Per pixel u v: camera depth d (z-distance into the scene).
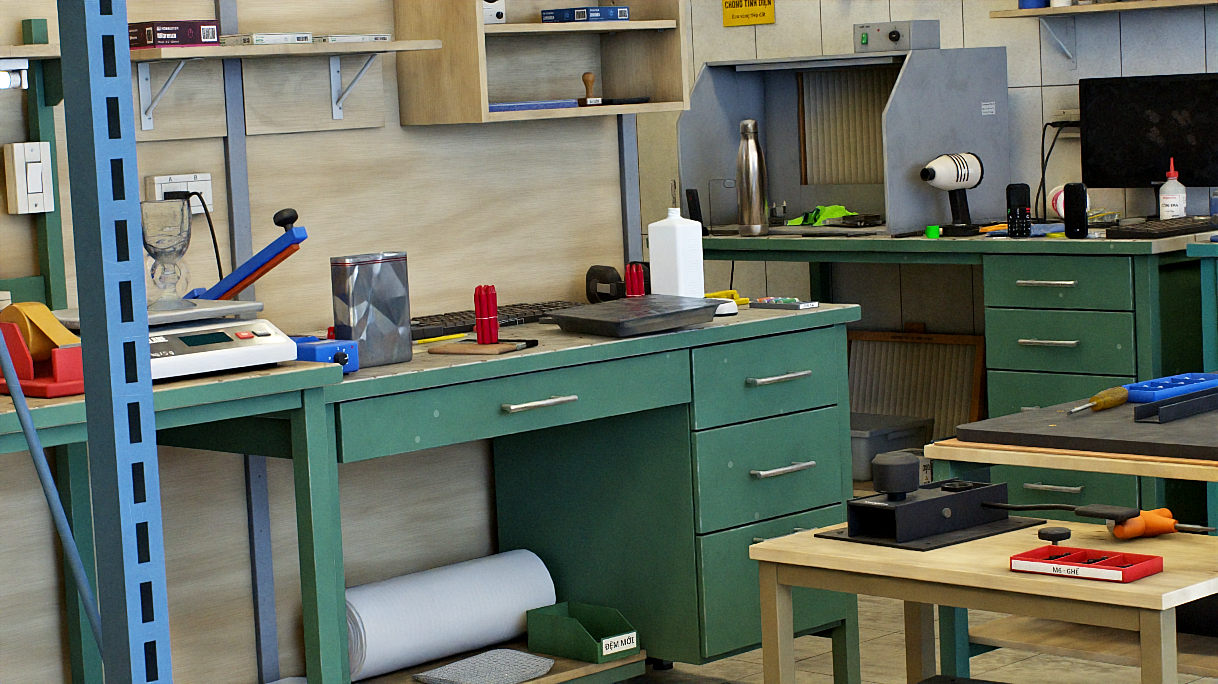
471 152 5.199
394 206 5.059
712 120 7.021
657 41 5.321
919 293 7.173
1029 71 6.834
